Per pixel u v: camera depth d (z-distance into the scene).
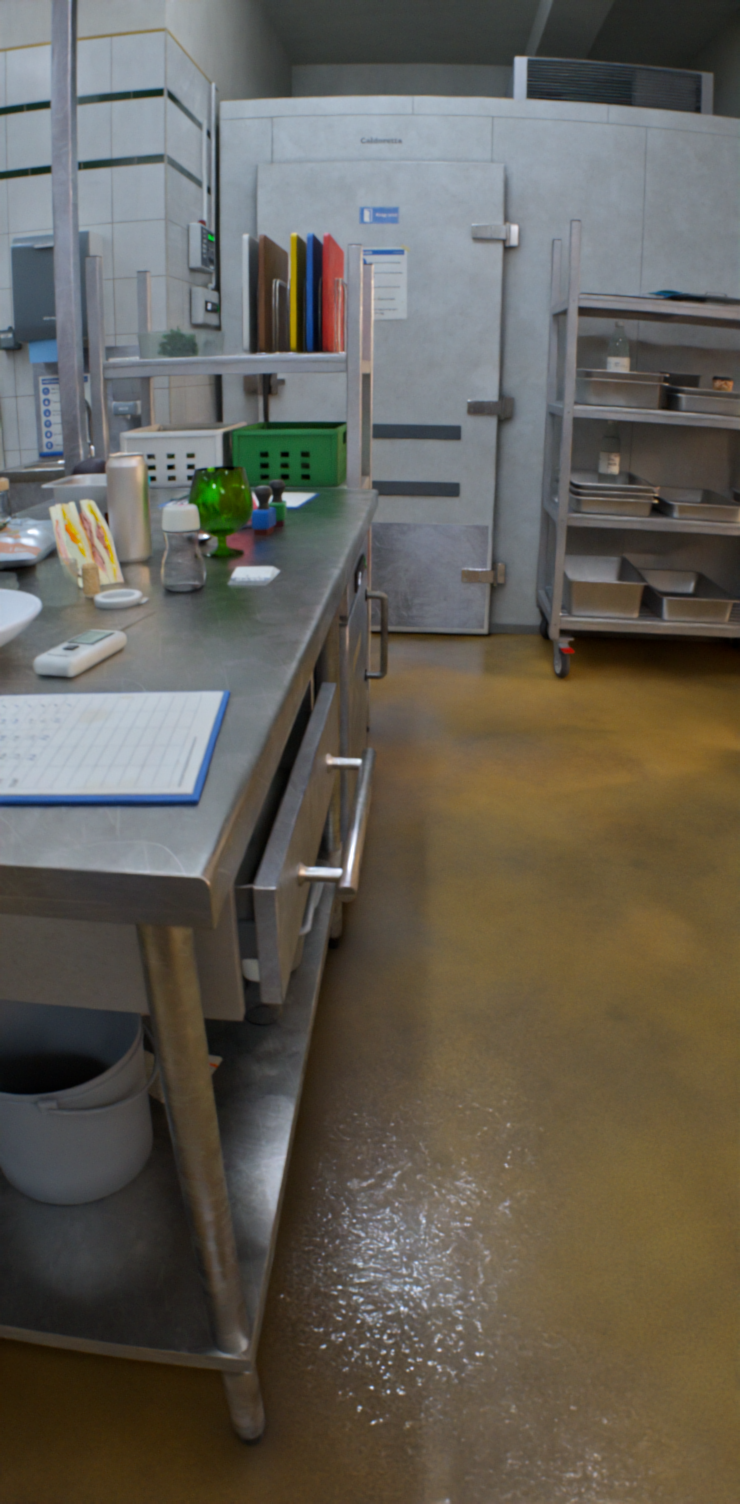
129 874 0.549
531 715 3.145
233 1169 1.054
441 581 3.911
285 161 3.306
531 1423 0.950
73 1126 0.931
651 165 3.239
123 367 2.158
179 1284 0.894
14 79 2.606
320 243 2.184
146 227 2.823
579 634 4.057
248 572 1.294
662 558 3.900
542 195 3.319
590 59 4.651
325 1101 1.482
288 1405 0.972
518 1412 0.965
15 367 3.028
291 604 1.144
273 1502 0.853
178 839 0.587
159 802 0.632
